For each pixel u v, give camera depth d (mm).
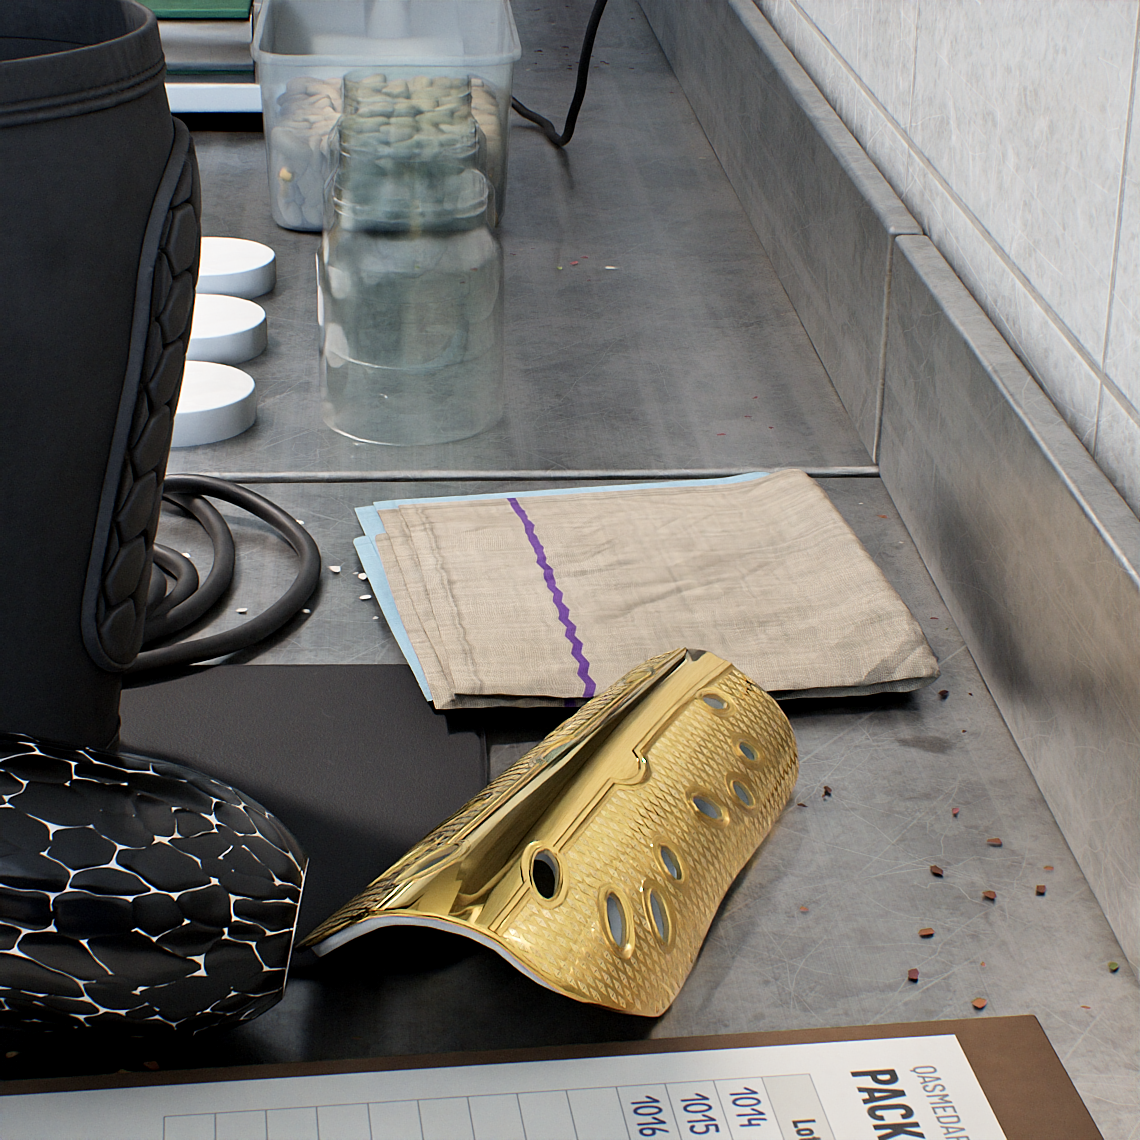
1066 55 778
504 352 1146
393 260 1284
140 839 592
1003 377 806
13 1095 598
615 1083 606
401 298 1223
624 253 1303
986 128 885
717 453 1026
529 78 1703
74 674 714
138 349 674
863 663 814
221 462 1009
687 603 852
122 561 705
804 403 1086
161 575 866
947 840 728
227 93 1533
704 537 907
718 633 829
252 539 934
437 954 662
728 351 1152
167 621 848
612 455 1023
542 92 1662
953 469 866
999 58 865
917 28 1000
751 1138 586
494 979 656
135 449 691
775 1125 591
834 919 686
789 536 903
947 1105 599
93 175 645
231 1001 601
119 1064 618
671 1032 634
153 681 814
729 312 1209
